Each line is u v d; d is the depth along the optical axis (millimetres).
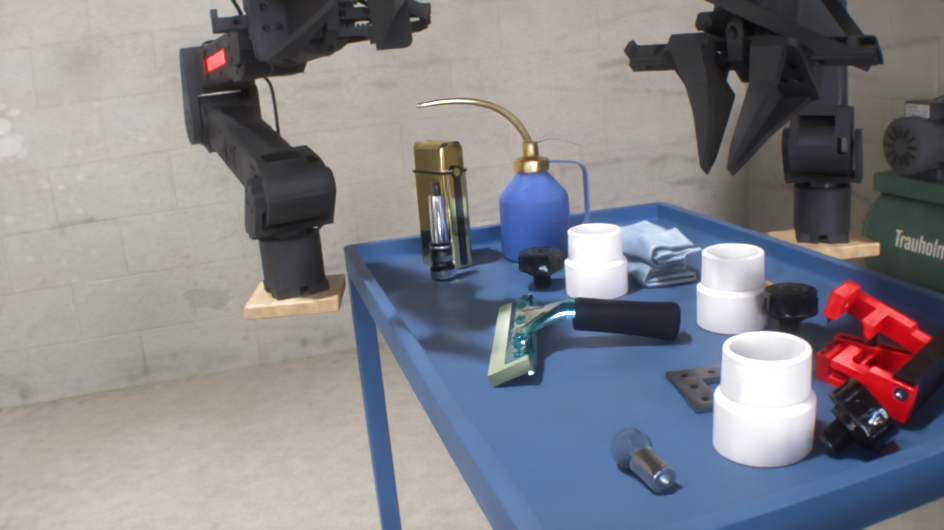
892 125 2026
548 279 771
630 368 566
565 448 460
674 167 3202
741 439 416
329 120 2741
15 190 2461
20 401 2599
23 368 2582
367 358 946
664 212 1004
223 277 2740
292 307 751
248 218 757
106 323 2644
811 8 734
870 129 2594
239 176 817
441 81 2833
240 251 2739
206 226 2686
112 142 2532
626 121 3091
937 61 2259
